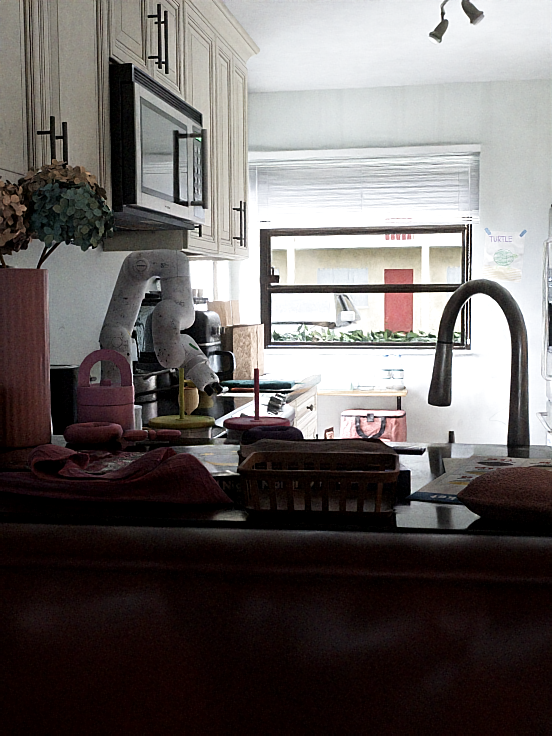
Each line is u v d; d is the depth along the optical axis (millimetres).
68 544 305
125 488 1007
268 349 5602
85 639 298
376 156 5310
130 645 296
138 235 3455
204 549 299
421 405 5371
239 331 3975
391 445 1357
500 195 5201
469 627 283
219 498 981
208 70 3710
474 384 5306
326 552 294
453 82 5186
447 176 5210
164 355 2329
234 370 3775
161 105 2874
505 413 5287
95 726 304
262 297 5605
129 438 1377
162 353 2331
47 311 1382
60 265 3111
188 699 297
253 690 293
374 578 289
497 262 5231
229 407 3085
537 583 282
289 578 294
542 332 4773
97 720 303
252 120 5425
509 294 1400
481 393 5303
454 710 285
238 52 4244
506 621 281
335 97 5327
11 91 2060
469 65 4804
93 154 2531
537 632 280
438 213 5230
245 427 1434
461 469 1151
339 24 4061
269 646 290
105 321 2454
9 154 2053
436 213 5233
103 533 310
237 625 291
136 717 301
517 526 878
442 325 1535
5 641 301
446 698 285
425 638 284
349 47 4439
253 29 4128
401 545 295
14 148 2076
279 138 5404
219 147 3883
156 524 920
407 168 5247
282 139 5401
